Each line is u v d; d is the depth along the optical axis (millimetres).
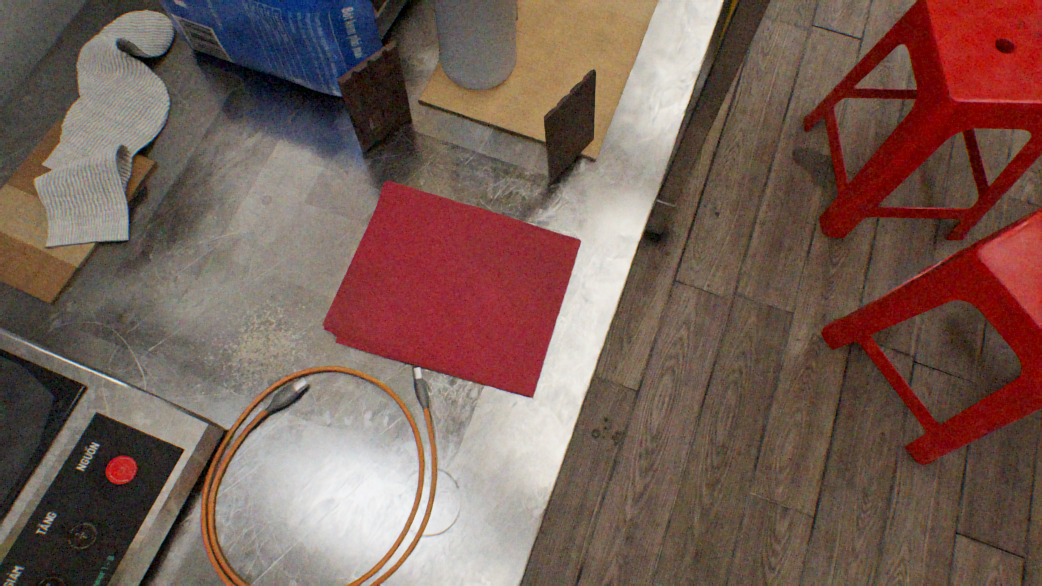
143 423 581
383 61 682
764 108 1771
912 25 1354
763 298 1582
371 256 722
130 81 794
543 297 709
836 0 1905
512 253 725
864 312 1411
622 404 1488
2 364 568
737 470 1442
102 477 561
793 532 1399
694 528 1399
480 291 709
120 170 741
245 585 606
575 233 741
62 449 548
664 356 1528
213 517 628
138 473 576
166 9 751
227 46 761
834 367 1526
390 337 690
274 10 674
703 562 1376
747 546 1388
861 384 1513
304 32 690
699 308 1570
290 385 664
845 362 1530
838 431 1475
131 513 571
